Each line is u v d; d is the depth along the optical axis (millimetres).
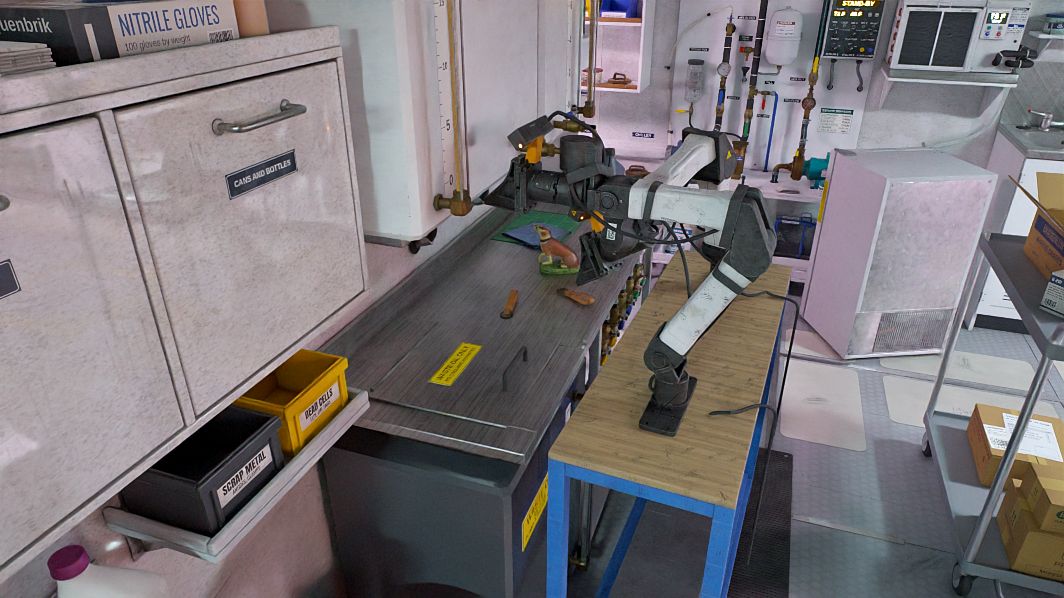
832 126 3684
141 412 745
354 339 1531
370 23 1003
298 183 934
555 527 1293
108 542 1010
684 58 3783
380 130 1073
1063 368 3102
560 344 1584
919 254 2932
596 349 1803
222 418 1092
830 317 3233
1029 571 1880
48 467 652
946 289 3029
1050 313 1768
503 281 1883
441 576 1494
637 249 1434
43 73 593
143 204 707
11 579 878
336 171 1011
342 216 1043
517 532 1419
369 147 1093
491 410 1344
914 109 3537
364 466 1423
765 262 1107
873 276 2954
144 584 848
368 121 1073
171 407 784
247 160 837
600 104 4057
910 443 2630
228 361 859
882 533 2223
